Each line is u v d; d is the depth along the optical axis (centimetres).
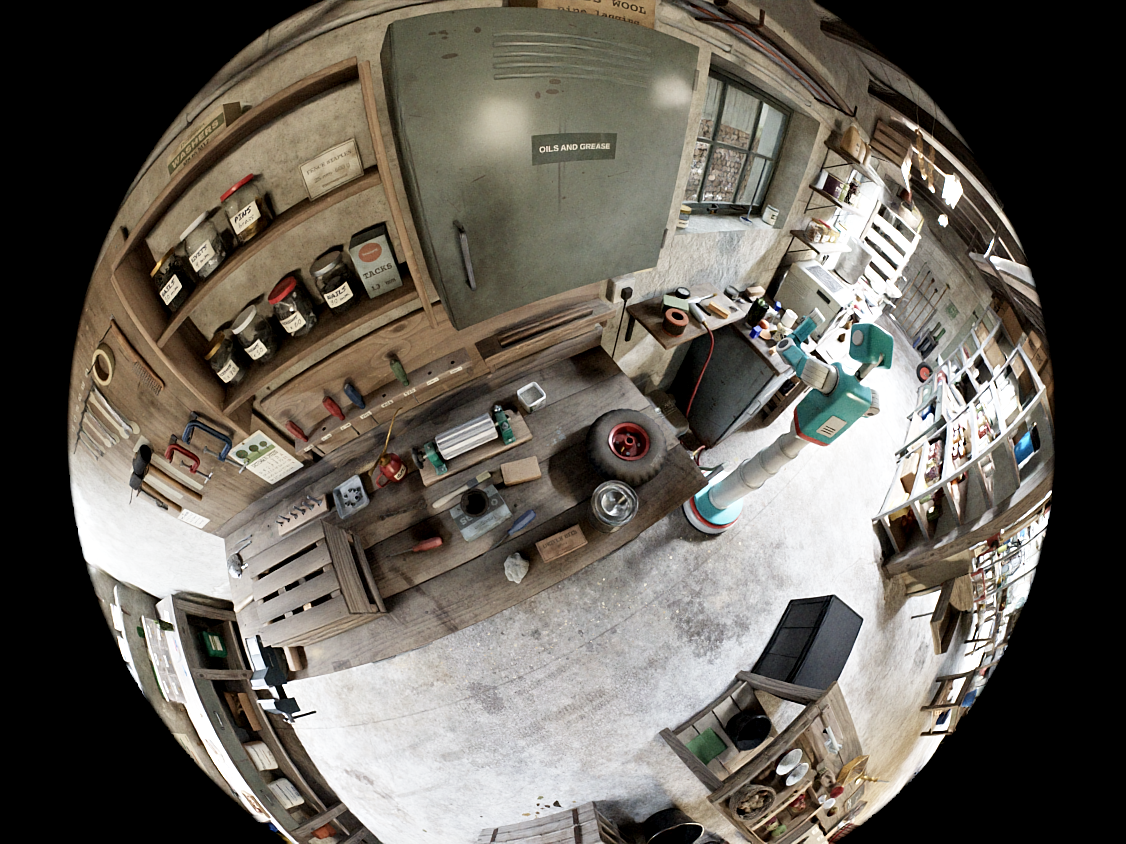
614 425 93.4
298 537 59.8
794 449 99.0
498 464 94.3
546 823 67.7
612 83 25.0
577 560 80.9
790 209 101.2
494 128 26.8
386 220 46.5
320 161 24.0
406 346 72.8
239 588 63.2
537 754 103.4
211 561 74.2
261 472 67.3
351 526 82.1
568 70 21.7
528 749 105.0
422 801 72.3
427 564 78.6
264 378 41.3
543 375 111.0
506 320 85.0
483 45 14.8
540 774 95.5
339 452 86.0
